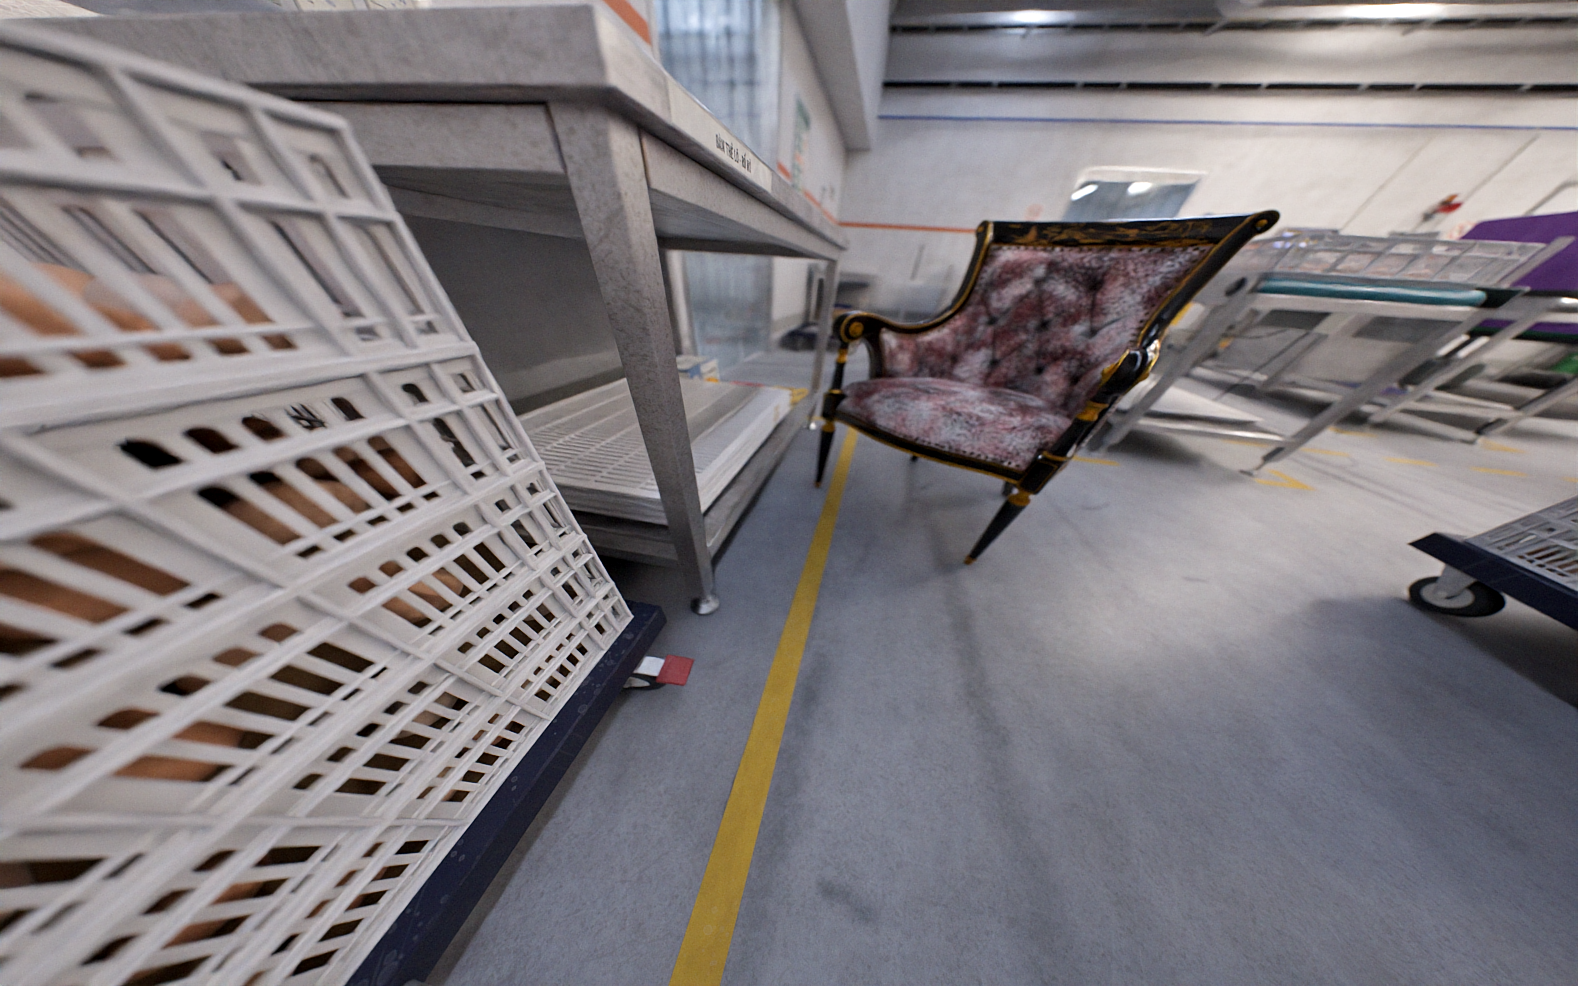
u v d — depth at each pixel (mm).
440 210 635
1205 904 428
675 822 461
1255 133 3559
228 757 171
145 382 127
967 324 1009
